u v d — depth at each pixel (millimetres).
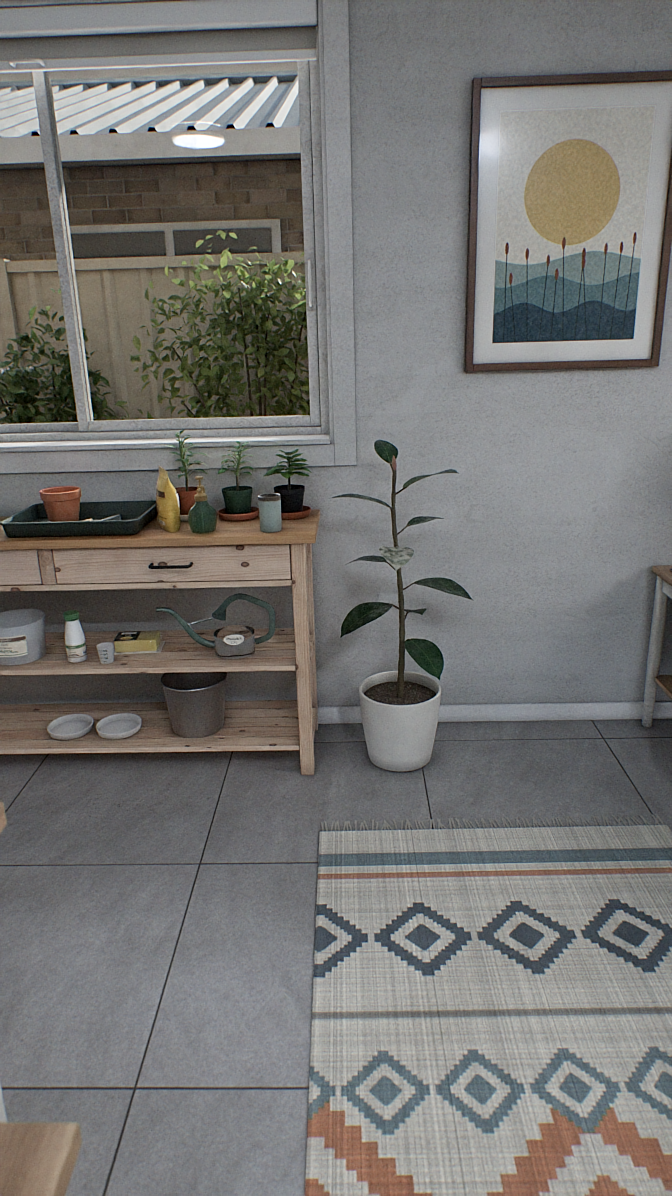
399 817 2045
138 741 2282
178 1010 1466
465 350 2177
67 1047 1395
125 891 1794
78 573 2078
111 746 2258
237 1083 1317
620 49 1949
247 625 2472
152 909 1734
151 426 2373
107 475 2326
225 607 2209
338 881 1800
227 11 1944
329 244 2097
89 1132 1242
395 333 2178
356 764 2310
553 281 2115
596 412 2236
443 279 2130
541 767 2265
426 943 1606
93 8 1948
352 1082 1308
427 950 1588
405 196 2066
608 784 2169
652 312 2135
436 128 2014
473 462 2290
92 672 2172
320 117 2085
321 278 2215
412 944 1605
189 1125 1248
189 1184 1160
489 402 2233
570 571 2391
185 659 2221
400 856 1882
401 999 1471
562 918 1665
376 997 1477
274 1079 1323
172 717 2294
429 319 2164
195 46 2006
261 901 1749
